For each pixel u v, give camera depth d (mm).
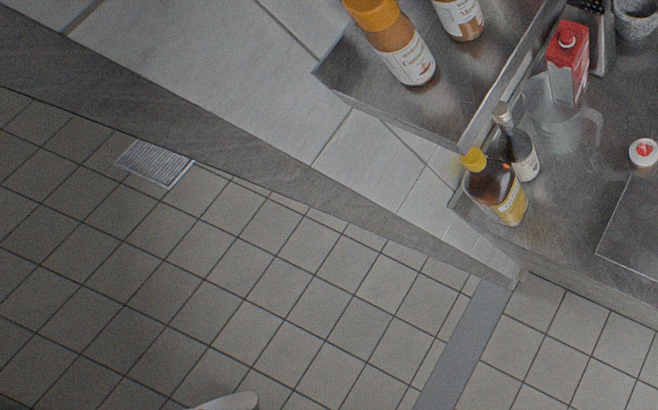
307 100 408
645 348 1624
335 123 453
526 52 465
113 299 1718
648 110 930
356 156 504
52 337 1678
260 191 1848
